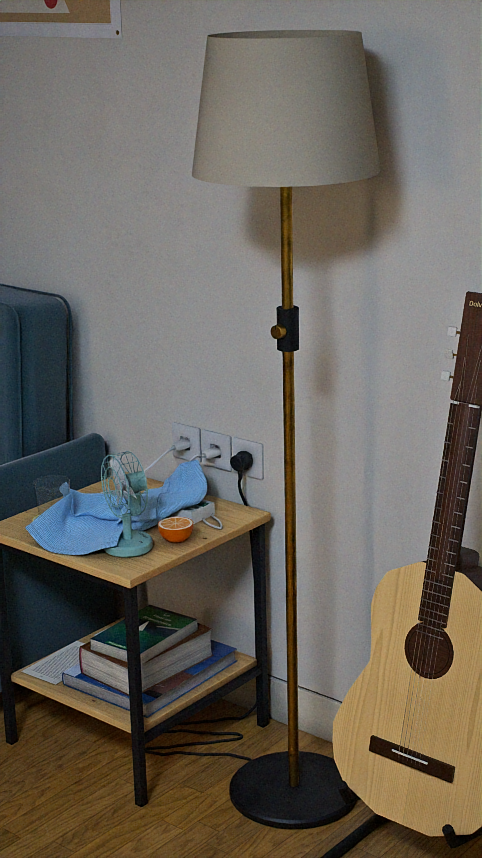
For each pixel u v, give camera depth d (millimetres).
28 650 3260
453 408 2521
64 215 3281
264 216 2900
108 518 3018
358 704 2674
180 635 3051
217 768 3063
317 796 2913
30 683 3092
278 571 3136
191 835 2832
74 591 3337
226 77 2405
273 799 2907
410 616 2596
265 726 3223
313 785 2952
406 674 2605
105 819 2891
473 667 2517
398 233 2700
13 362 3186
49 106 3219
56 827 2869
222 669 3126
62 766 3085
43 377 3231
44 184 3297
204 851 2780
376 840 2801
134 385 3278
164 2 2923
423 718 2585
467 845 2779
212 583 3282
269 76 2367
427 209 2645
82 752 3138
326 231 2808
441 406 2740
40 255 3370
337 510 2979
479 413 2498
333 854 2730
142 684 2977
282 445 3031
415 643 2578
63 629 3333
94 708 2981
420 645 2584
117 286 3229
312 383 2933
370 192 2717
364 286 2784
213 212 2985
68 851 2791
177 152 3007
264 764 3033
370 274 2767
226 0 2819
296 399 2972
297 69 2363
